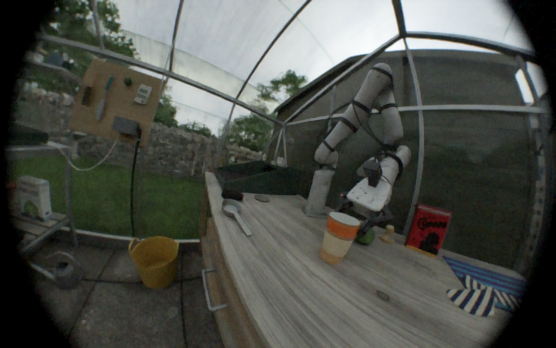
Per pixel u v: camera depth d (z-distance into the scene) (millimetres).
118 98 389
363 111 371
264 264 179
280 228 334
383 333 51
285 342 58
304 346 54
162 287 396
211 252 312
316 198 511
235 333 116
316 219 465
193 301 420
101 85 283
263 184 681
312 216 485
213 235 328
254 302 102
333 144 472
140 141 545
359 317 82
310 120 1036
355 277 161
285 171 777
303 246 261
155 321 203
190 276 585
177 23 344
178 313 309
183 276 557
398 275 148
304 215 488
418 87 387
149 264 483
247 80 823
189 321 296
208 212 945
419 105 396
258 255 199
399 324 54
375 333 55
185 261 692
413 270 151
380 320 70
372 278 154
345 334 63
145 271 338
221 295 195
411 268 160
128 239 482
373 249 263
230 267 153
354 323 75
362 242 279
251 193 638
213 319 363
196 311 369
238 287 121
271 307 100
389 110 311
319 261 210
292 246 254
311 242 284
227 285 177
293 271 174
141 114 521
